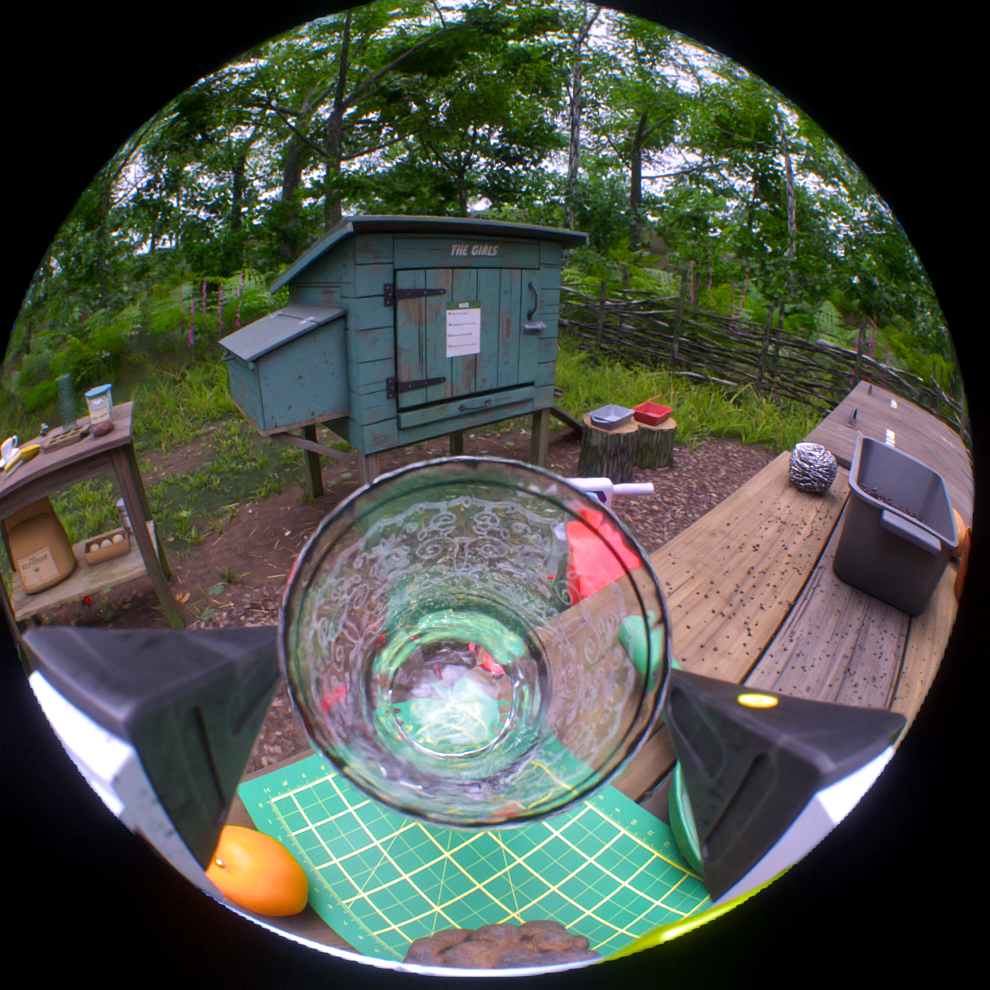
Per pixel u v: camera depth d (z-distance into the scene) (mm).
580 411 3609
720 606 359
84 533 1839
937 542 249
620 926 129
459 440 2781
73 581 1121
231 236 5722
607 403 3733
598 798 211
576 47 6174
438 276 1523
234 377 1678
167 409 3541
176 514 2061
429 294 1527
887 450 459
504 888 162
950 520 284
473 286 1628
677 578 397
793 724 50
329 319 1432
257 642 73
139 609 1444
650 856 171
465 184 15684
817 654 293
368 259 1358
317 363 1491
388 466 2644
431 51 8822
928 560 273
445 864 175
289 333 1396
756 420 3399
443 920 142
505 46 9283
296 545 1921
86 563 1223
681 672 88
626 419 2453
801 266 7887
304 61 10075
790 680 275
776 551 429
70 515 1994
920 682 213
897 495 454
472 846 186
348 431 1700
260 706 69
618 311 4824
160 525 1994
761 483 575
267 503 2234
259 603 1573
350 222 1187
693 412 3457
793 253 9563
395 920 139
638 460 2670
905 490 442
